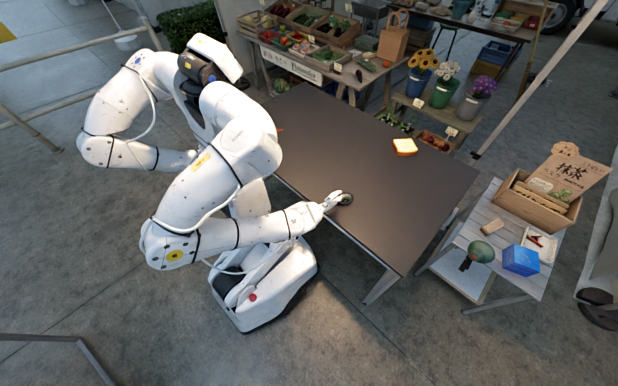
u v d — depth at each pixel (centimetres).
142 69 58.2
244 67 306.2
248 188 73.2
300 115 140.0
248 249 129.2
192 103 57.7
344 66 200.9
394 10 303.4
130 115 60.6
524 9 253.1
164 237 41.2
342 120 136.6
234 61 50.4
